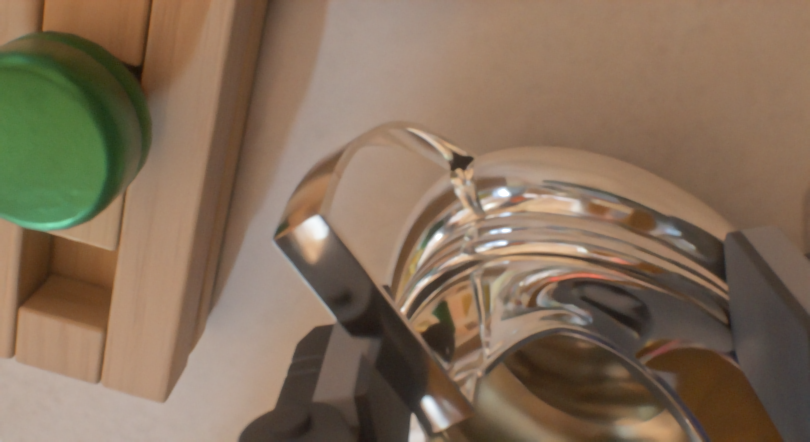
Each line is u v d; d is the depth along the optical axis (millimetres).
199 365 242
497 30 196
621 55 195
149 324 201
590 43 195
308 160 214
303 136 211
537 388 219
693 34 191
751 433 155
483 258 150
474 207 168
